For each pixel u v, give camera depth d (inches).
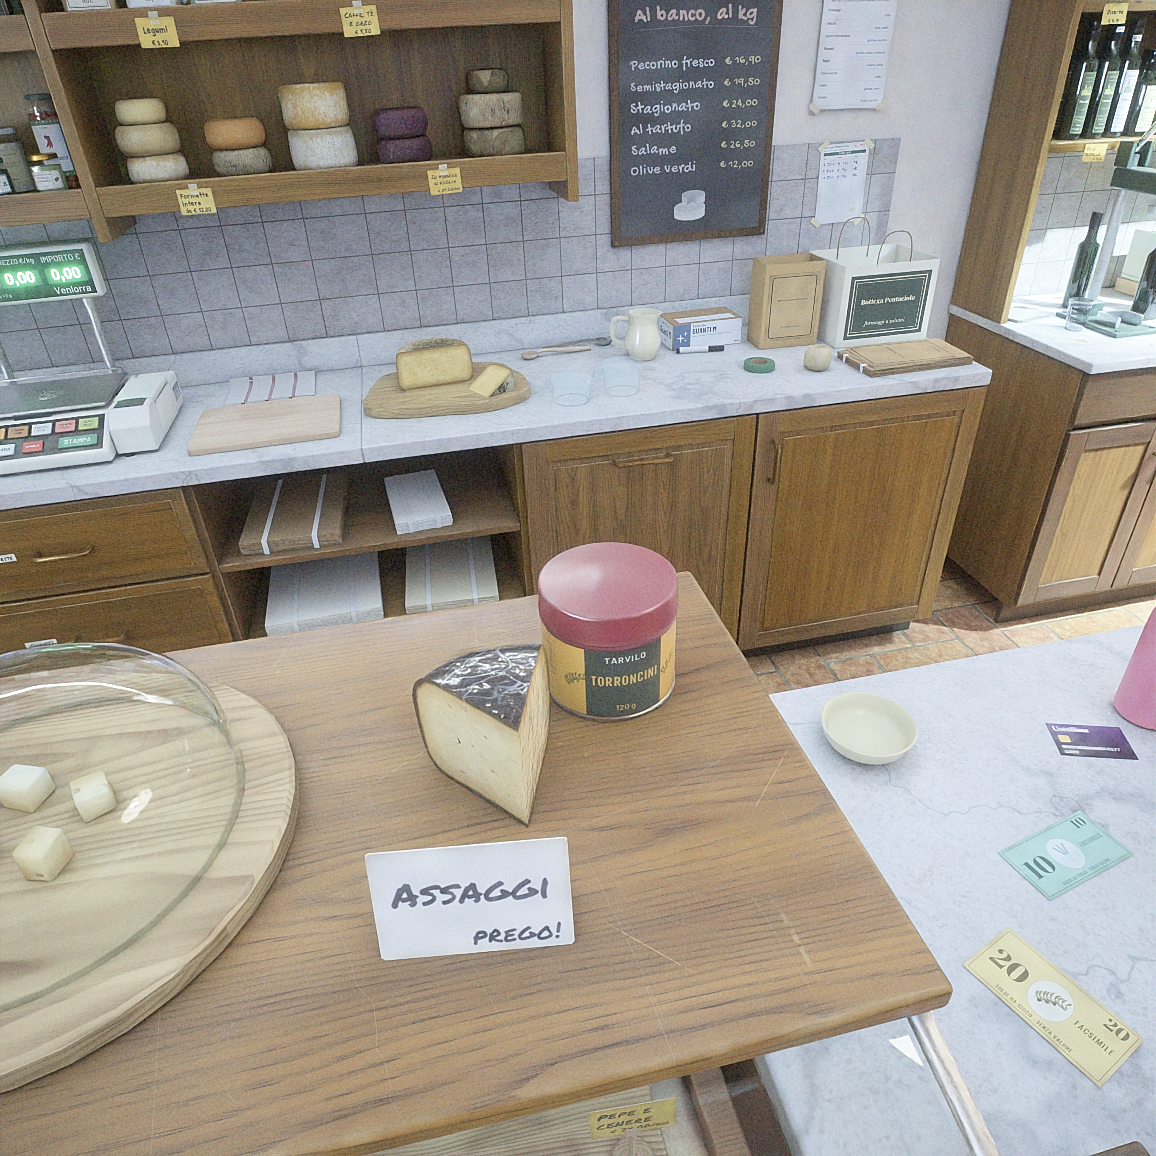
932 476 86.80
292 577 89.26
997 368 95.86
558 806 16.53
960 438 84.85
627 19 77.63
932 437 84.07
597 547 19.33
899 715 37.92
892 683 41.35
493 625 21.85
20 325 81.07
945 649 99.76
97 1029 12.48
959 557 108.51
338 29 66.08
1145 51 87.16
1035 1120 24.36
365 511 83.89
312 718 19.06
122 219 74.33
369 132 78.52
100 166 70.43
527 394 79.14
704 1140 28.22
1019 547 96.85
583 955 13.77
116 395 74.55
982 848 32.74
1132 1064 25.55
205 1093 12.12
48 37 62.33
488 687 15.52
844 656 99.51
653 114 82.62
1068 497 91.67
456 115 79.32
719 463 80.30
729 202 88.95
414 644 21.30
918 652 99.52
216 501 78.87
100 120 72.08
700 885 14.83
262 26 64.90
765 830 15.80
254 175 70.44
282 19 64.93
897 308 87.41
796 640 95.48
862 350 84.83
